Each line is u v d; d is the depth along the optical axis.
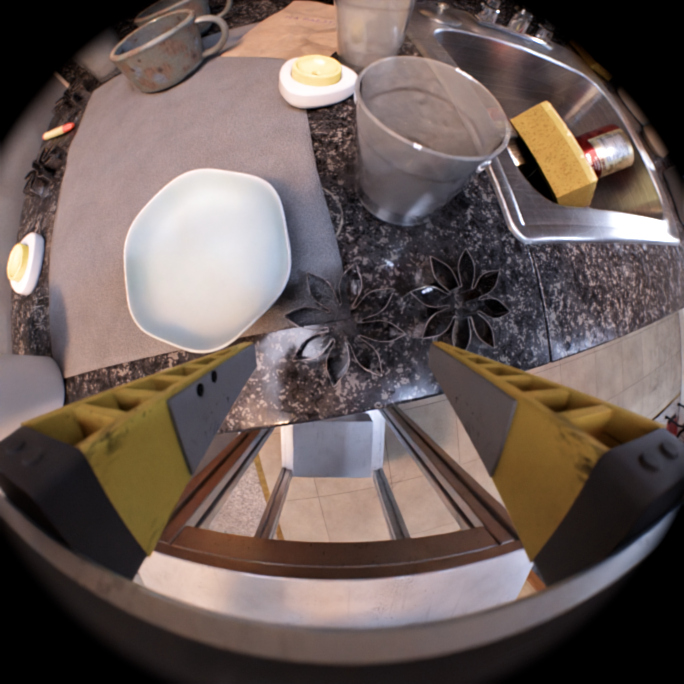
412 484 1.090
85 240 0.181
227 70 0.184
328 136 0.185
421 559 0.180
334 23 0.186
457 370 0.083
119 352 0.179
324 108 0.185
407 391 0.182
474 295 0.183
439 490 0.340
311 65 0.160
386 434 1.092
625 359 1.096
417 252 0.184
